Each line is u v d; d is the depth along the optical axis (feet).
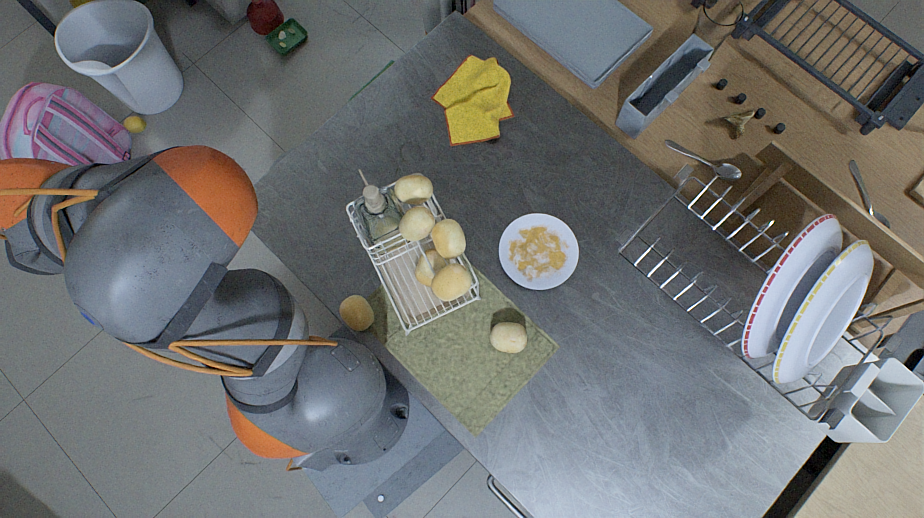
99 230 1.900
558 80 4.661
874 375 3.061
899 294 4.168
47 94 5.902
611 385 3.886
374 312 4.021
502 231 4.183
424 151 4.358
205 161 2.071
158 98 7.180
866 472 3.721
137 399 6.470
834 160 4.455
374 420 3.624
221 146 7.299
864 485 3.700
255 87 7.522
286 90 7.506
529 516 6.112
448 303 3.987
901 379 3.164
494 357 3.931
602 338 3.971
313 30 7.748
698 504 3.681
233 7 7.585
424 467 6.215
